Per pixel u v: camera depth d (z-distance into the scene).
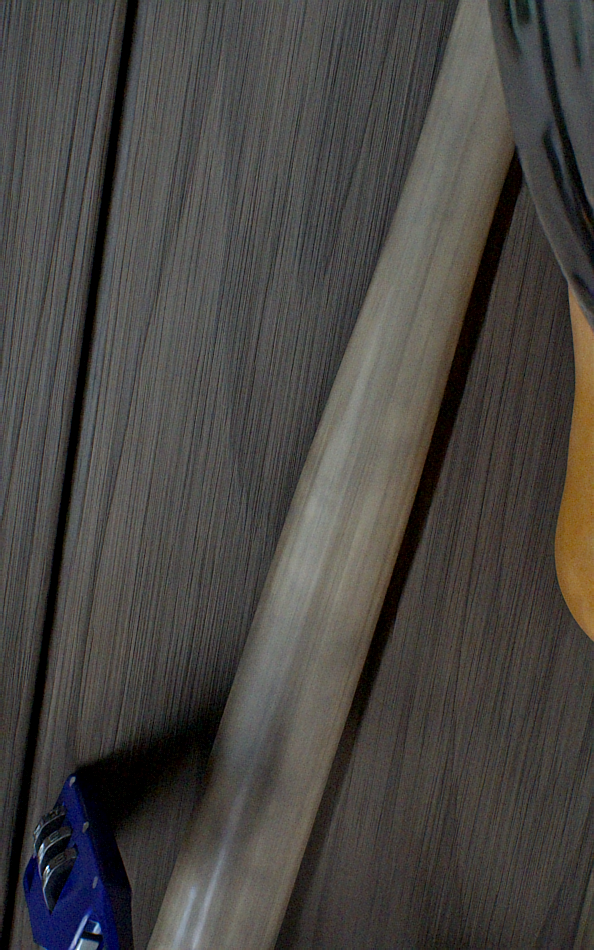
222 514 0.276
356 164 0.268
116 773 0.283
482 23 0.250
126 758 0.283
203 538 0.276
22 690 0.270
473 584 0.305
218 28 0.250
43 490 0.261
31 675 0.270
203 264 0.261
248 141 0.258
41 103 0.242
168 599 0.277
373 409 0.259
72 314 0.254
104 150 0.249
